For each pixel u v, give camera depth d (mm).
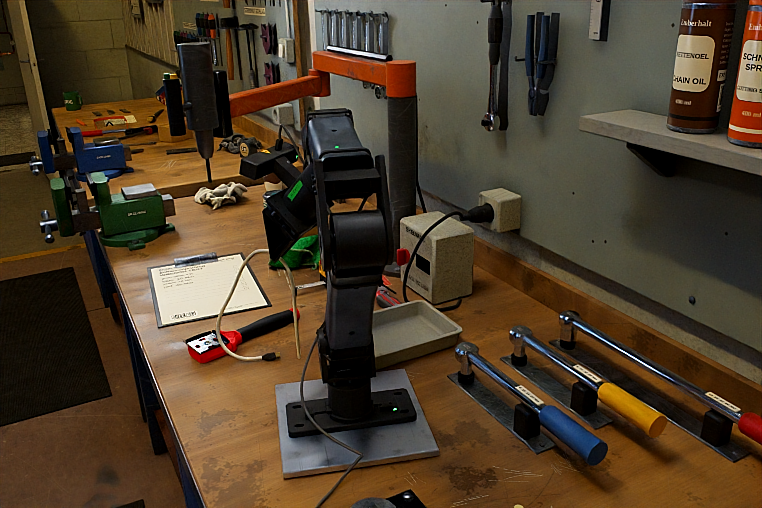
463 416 1009
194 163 2476
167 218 1898
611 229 1143
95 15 5777
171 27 4088
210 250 1662
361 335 907
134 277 1518
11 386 2679
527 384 1084
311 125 880
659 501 833
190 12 3483
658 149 889
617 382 1076
